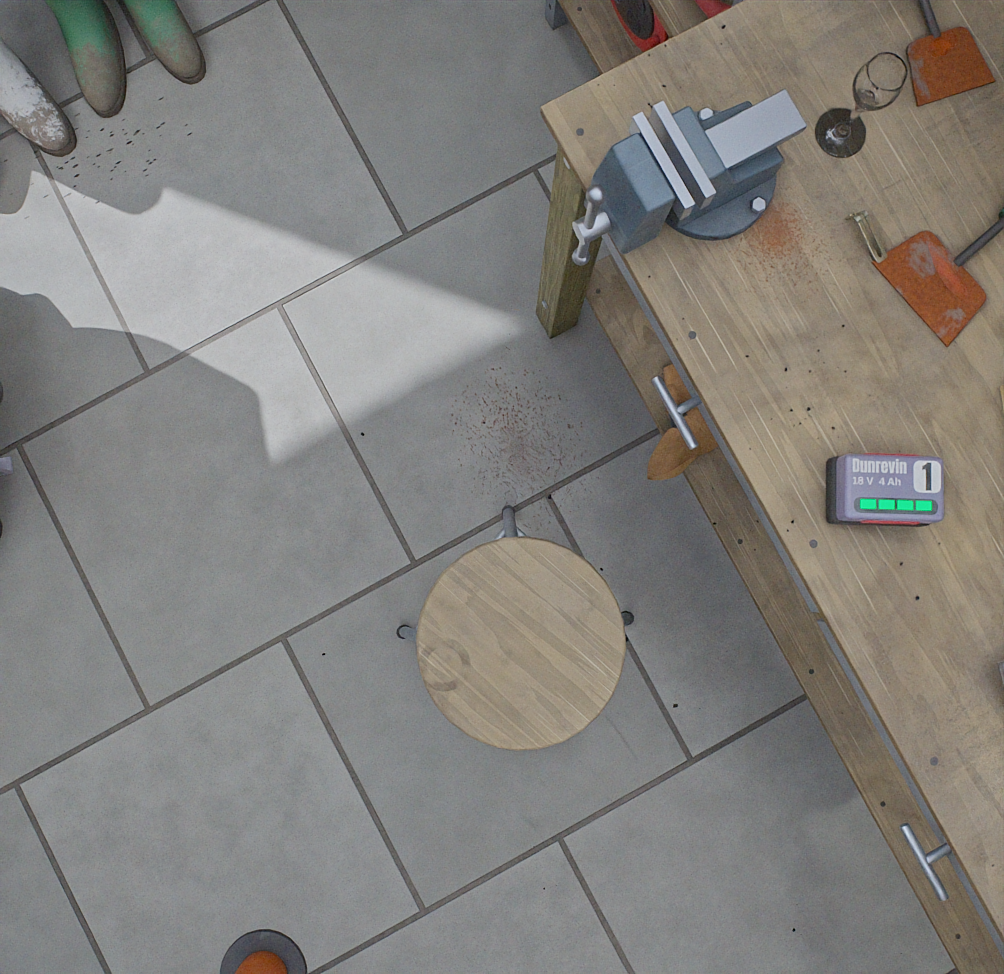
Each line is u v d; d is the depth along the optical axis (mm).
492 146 2119
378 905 1975
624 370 2076
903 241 1178
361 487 2051
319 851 1984
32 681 2011
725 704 2015
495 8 2147
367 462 2056
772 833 1992
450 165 2114
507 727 1419
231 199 2105
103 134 2117
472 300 2088
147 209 2102
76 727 2004
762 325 1168
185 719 2006
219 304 2084
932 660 1133
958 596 1140
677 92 1193
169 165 2111
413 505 2048
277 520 2044
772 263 1175
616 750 2005
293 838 1986
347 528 2043
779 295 1171
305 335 2079
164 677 2014
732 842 1990
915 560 1144
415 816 1991
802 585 1274
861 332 1168
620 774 2001
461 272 2093
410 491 2051
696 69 1196
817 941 1973
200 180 2109
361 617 2027
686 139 1032
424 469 2055
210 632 2022
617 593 2034
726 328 1167
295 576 2034
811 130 1190
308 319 2082
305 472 2053
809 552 1144
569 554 1442
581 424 2065
